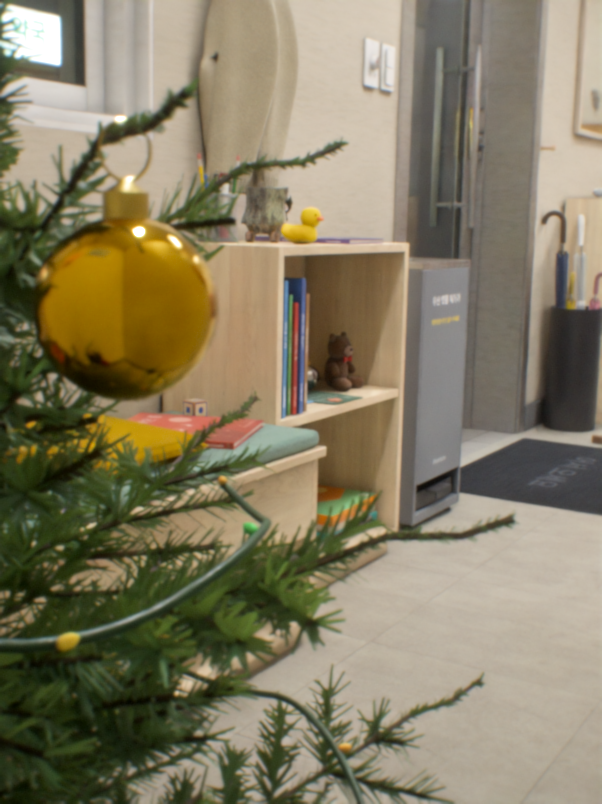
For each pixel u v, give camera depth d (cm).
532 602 230.3
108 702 43.6
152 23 208.8
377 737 61.8
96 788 61.6
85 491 58.3
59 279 32.2
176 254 32.8
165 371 33.1
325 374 249.7
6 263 39.8
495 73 396.0
